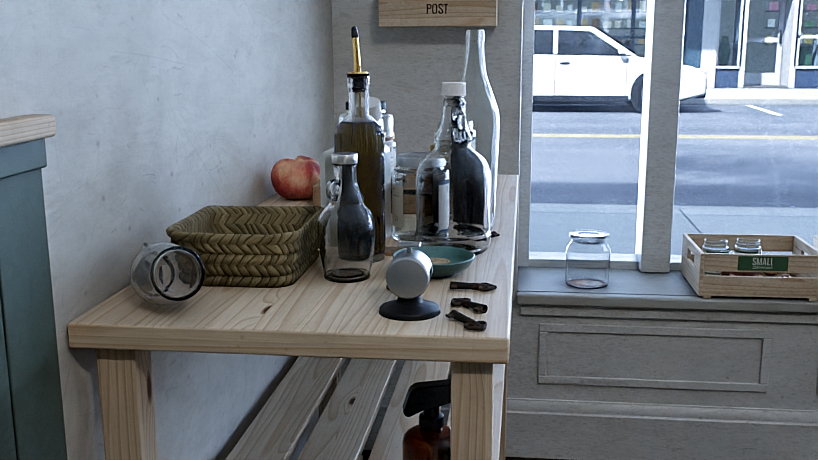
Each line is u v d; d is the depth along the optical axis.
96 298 1.055
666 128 2.481
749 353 2.356
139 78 1.159
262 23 1.695
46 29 0.932
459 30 2.271
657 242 2.549
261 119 1.702
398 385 1.756
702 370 2.380
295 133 1.957
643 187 2.545
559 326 2.393
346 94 2.338
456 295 1.078
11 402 0.868
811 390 2.357
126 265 1.133
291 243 1.099
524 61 2.526
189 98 1.334
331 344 0.947
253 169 1.658
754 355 2.356
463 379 0.959
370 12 2.287
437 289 1.104
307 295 1.080
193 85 1.349
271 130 1.771
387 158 1.344
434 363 1.874
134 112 1.147
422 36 2.284
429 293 1.087
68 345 0.992
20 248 0.874
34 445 0.907
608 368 2.409
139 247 1.171
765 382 2.360
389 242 1.359
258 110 1.681
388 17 2.203
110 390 1.011
